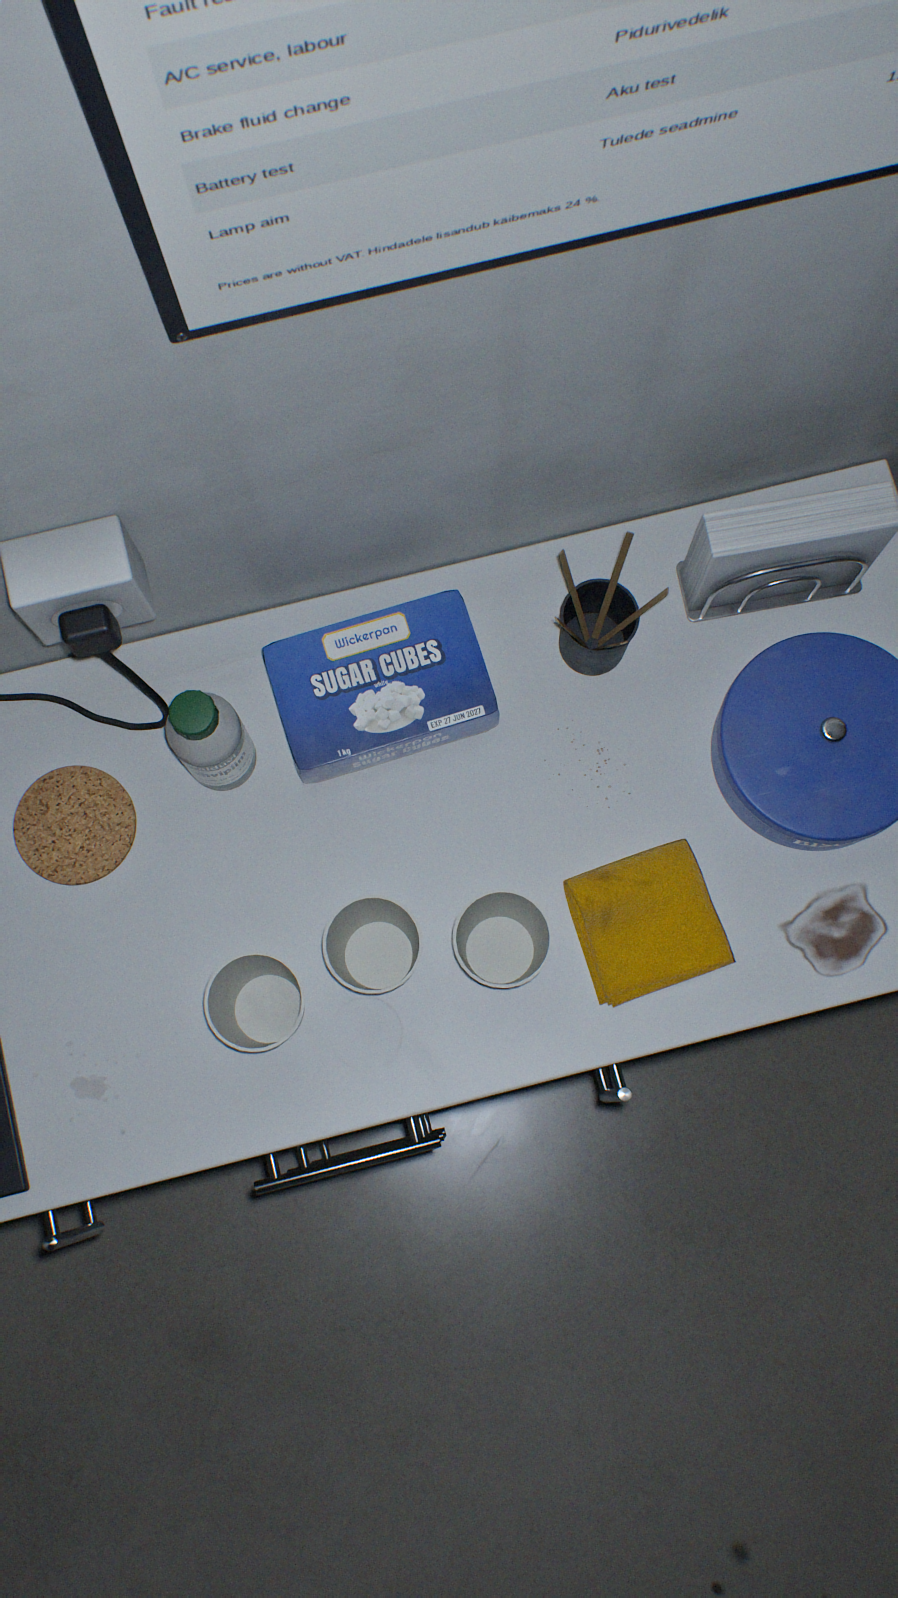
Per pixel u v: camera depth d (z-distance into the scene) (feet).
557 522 4.009
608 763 3.977
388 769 3.978
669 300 2.984
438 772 3.976
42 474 3.031
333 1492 6.272
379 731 3.818
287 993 3.848
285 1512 6.258
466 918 3.690
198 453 3.112
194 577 3.749
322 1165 4.248
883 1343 6.370
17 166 2.129
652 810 3.951
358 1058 3.831
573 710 4.006
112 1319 6.414
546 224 2.532
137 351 2.676
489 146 2.286
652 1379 6.349
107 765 3.986
